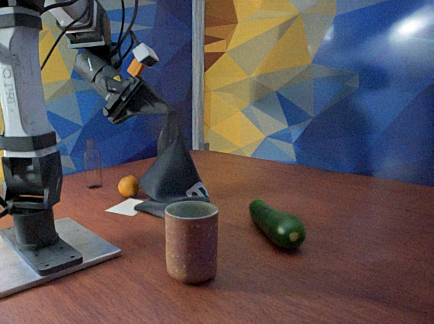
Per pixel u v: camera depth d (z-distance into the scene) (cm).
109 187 95.0
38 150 53.4
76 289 49.5
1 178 99.6
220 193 85.0
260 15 104.2
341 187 84.1
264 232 59.9
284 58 101.5
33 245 56.5
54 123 104.0
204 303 44.8
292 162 107.3
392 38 80.1
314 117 98.6
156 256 57.2
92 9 65.8
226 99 121.5
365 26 83.7
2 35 48.8
